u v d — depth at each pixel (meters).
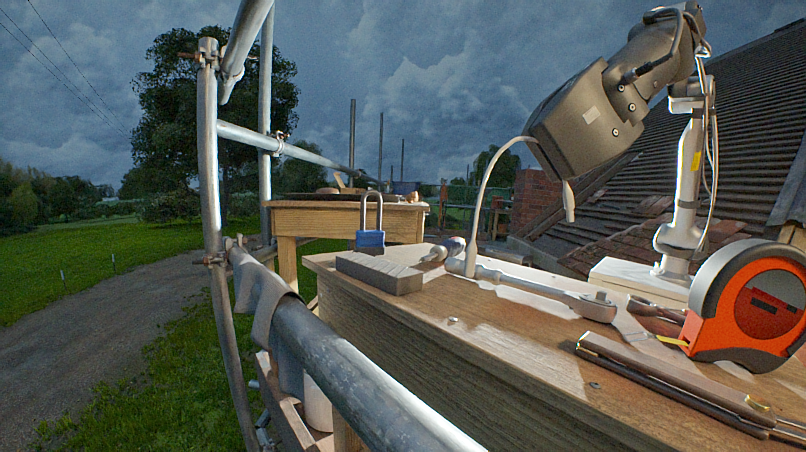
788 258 0.122
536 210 3.742
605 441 0.152
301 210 0.933
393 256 0.560
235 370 0.747
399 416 0.153
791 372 0.138
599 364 0.188
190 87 17.702
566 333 0.246
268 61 0.902
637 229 1.665
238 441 3.338
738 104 1.544
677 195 0.435
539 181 3.615
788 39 1.272
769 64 1.387
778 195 0.851
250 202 37.477
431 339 0.269
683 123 2.172
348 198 1.011
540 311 0.300
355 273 0.400
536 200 3.706
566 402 0.163
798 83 0.972
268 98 0.951
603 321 0.263
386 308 0.325
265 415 1.077
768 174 0.956
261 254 0.968
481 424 0.246
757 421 0.093
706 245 0.430
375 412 0.162
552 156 0.215
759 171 1.018
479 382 0.244
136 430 3.132
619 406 0.143
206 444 3.224
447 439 0.134
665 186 1.773
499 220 6.207
